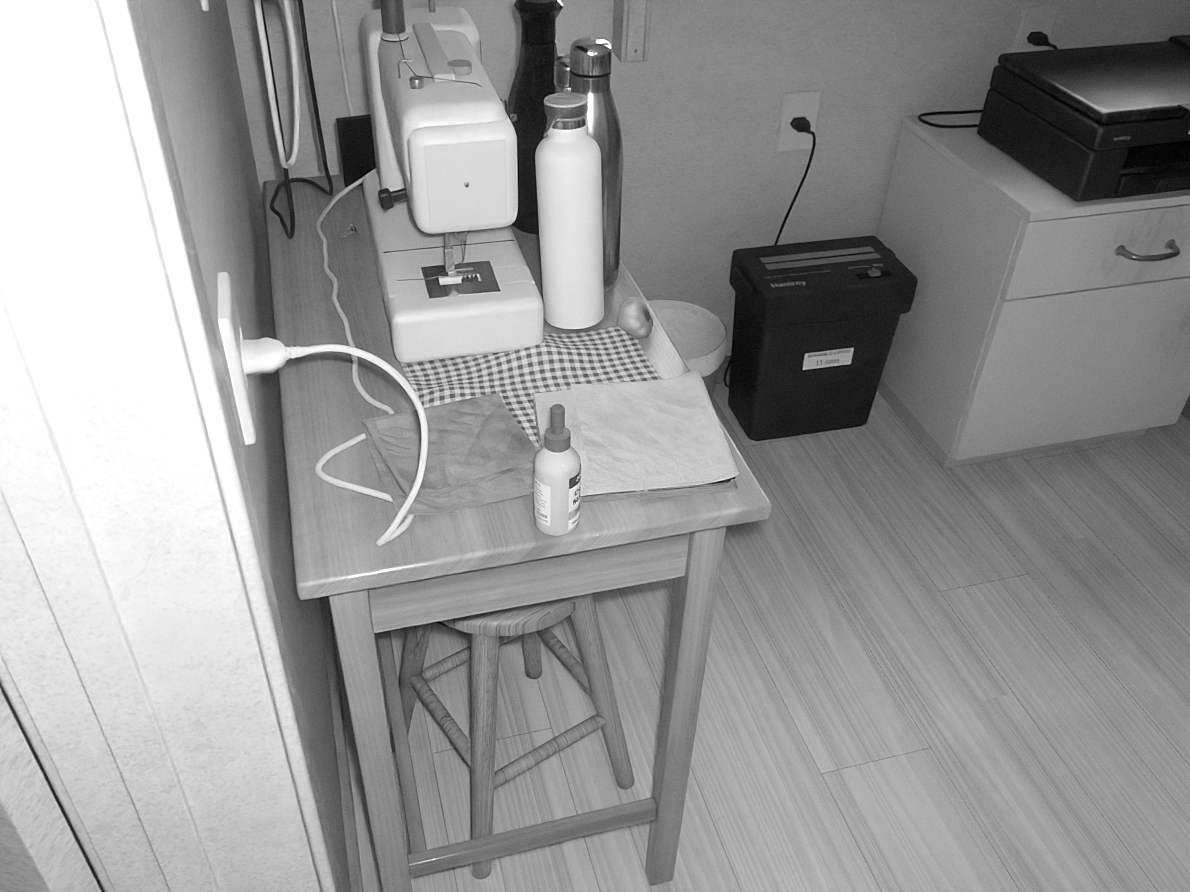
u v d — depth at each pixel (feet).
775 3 6.428
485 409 3.661
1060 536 6.864
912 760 5.477
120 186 1.683
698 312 7.305
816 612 6.272
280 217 4.751
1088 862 5.054
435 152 3.400
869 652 6.042
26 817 2.387
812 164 7.193
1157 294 6.669
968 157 6.567
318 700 4.407
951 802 5.289
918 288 7.219
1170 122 5.900
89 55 1.557
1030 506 7.089
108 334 1.830
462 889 4.851
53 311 1.778
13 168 1.623
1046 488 7.243
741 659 5.972
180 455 2.018
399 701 4.920
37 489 1.937
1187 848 5.128
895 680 5.888
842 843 5.093
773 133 6.966
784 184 7.229
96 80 1.580
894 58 6.874
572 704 5.691
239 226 3.941
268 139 6.093
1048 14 6.954
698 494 3.370
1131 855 5.090
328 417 3.628
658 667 5.908
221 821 2.723
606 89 3.862
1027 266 6.224
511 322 3.850
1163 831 5.197
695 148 6.877
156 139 1.683
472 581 3.374
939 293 6.983
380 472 3.383
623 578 3.562
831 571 6.547
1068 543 6.814
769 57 6.632
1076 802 5.311
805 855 5.037
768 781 5.352
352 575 3.048
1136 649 6.121
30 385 1.811
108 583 2.147
